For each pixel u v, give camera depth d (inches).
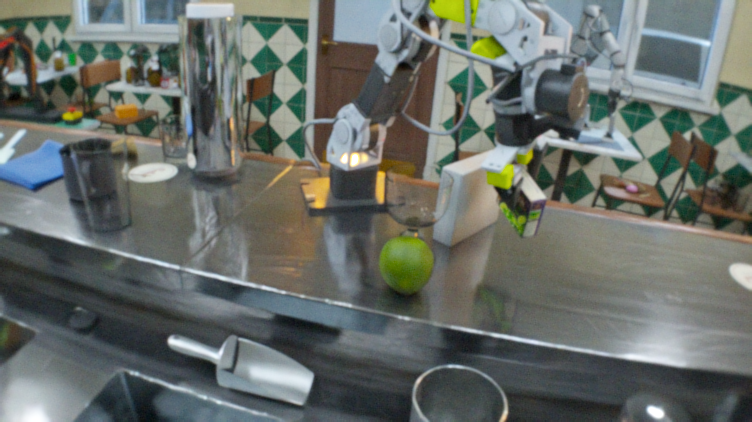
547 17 21.43
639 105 117.75
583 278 27.36
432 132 28.42
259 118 145.87
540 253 29.74
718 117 112.93
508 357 22.70
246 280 24.86
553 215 35.08
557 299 25.27
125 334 28.33
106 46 147.33
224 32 31.84
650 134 120.06
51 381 23.92
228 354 25.28
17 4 148.19
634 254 30.45
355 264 27.11
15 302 29.47
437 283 25.98
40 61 156.29
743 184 118.11
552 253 29.84
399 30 25.84
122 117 130.72
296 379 26.20
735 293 26.59
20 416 21.34
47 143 38.92
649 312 24.52
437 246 29.63
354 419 24.35
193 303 29.45
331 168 34.41
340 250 28.36
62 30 148.60
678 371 20.80
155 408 26.56
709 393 23.48
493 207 32.19
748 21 100.48
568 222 34.18
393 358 27.41
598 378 24.74
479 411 21.66
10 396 22.34
